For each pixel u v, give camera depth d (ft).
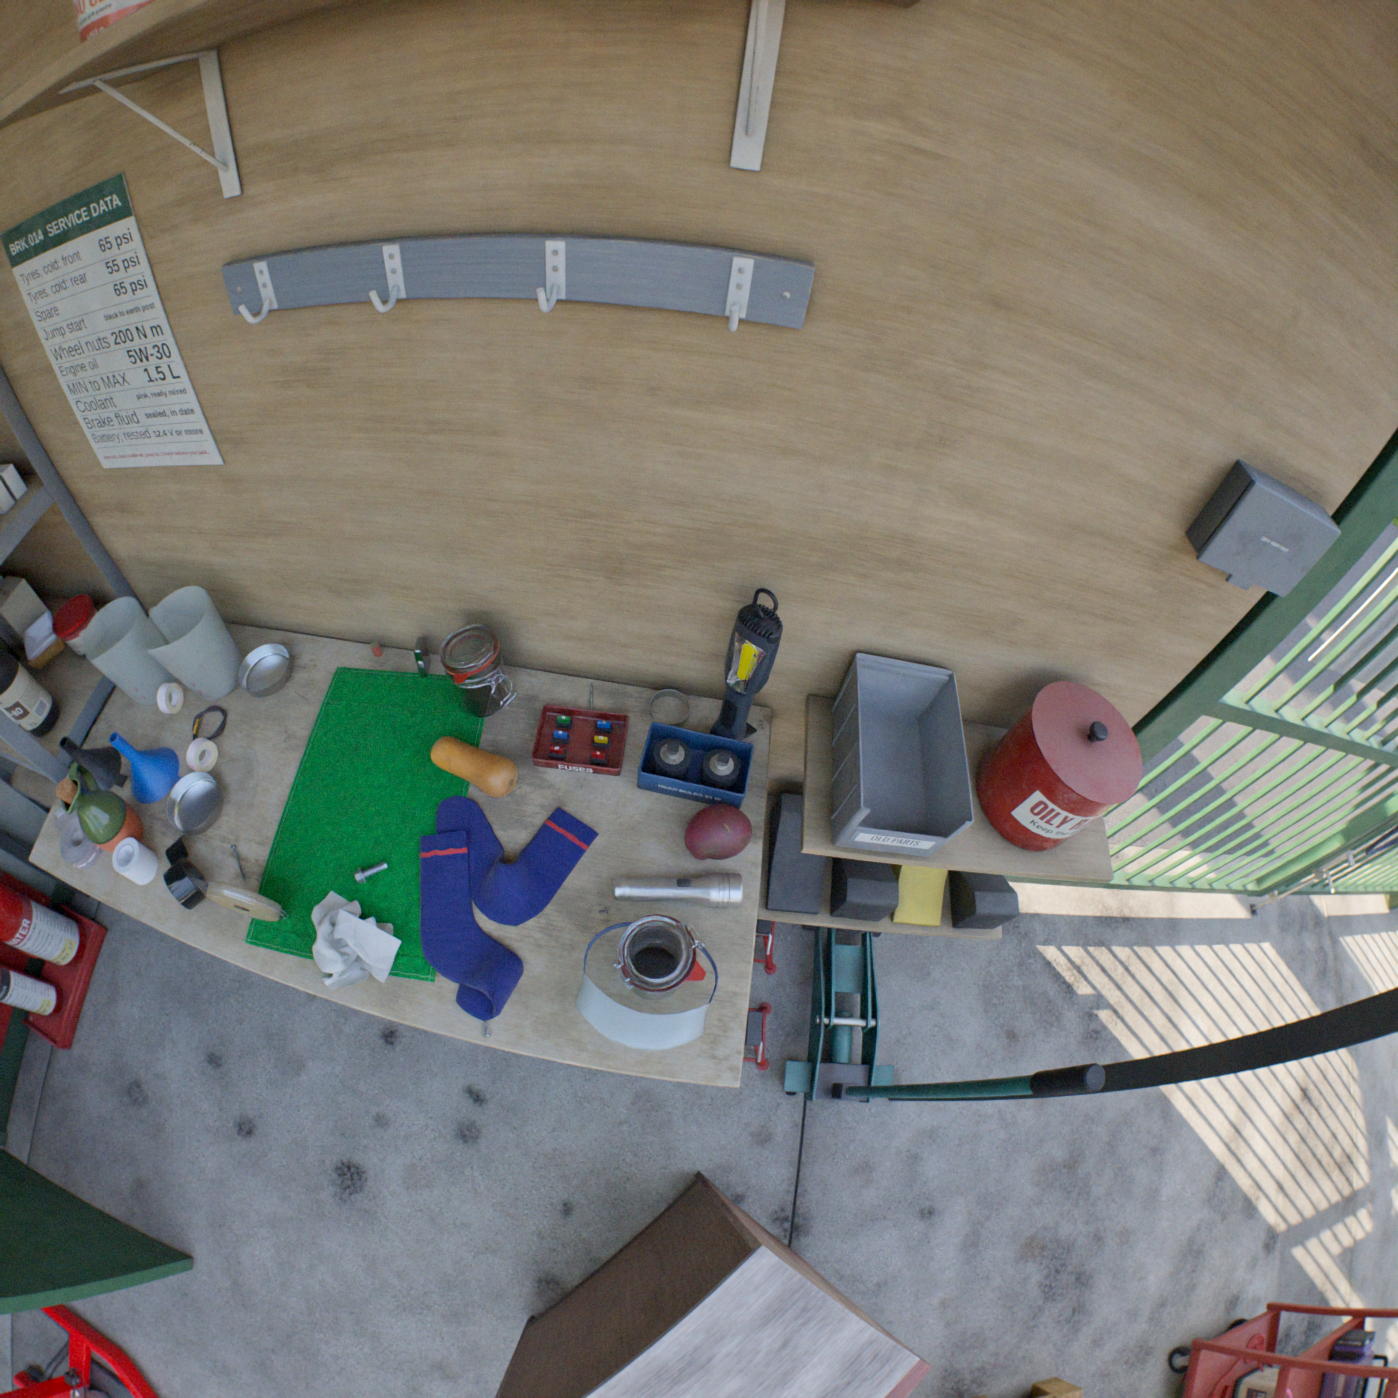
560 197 1.318
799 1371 1.701
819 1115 4.470
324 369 1.802
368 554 2.597
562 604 2.739
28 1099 3.184
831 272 1.424
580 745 2.931
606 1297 2.735
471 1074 4.423
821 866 3.593
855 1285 3.587
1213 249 1.021
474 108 1.091
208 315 1.573
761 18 0.707
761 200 1.282
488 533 2.427
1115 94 0.793
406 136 1.143
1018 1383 2.852
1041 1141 4.290
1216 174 0.845
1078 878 2.589
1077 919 5.597
